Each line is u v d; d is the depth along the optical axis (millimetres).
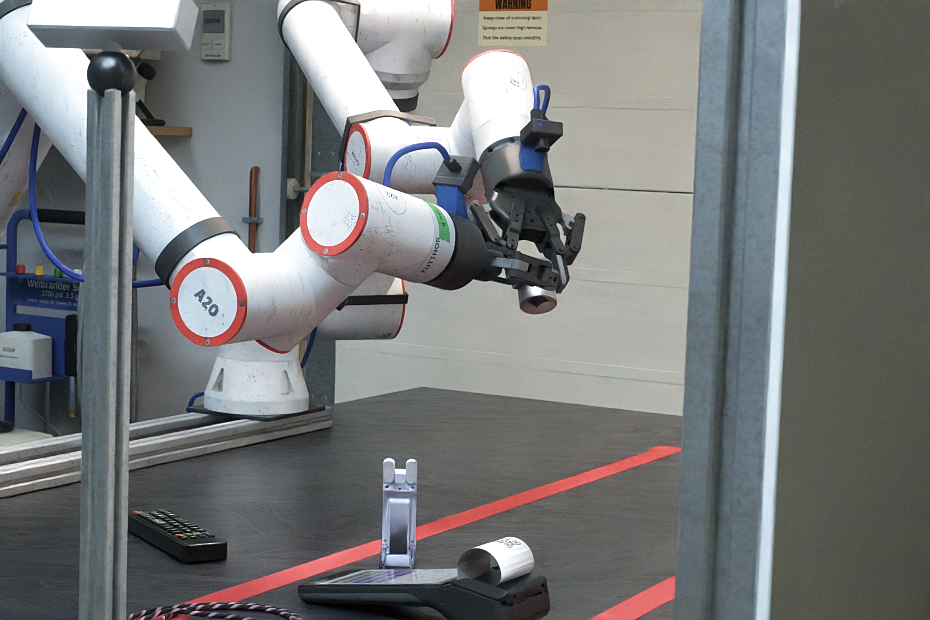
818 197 816
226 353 2515
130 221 1025
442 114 3765
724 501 817
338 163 3907
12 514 1966
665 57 3494
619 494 2201
